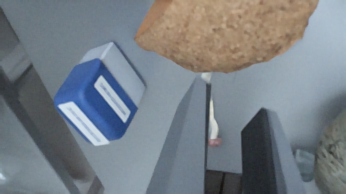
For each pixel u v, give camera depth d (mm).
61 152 955
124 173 488
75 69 307
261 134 88
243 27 188
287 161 79
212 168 422
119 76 317
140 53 324
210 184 406
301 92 305
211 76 320
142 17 295
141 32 215
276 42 198
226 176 410
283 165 77
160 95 356
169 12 189
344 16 245
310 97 306
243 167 89
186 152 66
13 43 1503
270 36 192
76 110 280
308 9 183
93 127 290
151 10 238
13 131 606
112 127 292
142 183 494
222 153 396
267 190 74
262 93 318
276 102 321
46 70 378
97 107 282
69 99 278
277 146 82
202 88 87
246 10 180
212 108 341
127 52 328
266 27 187
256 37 192
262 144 85
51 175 687
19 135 609
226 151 391
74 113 284
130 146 436
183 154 65
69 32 330
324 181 267
